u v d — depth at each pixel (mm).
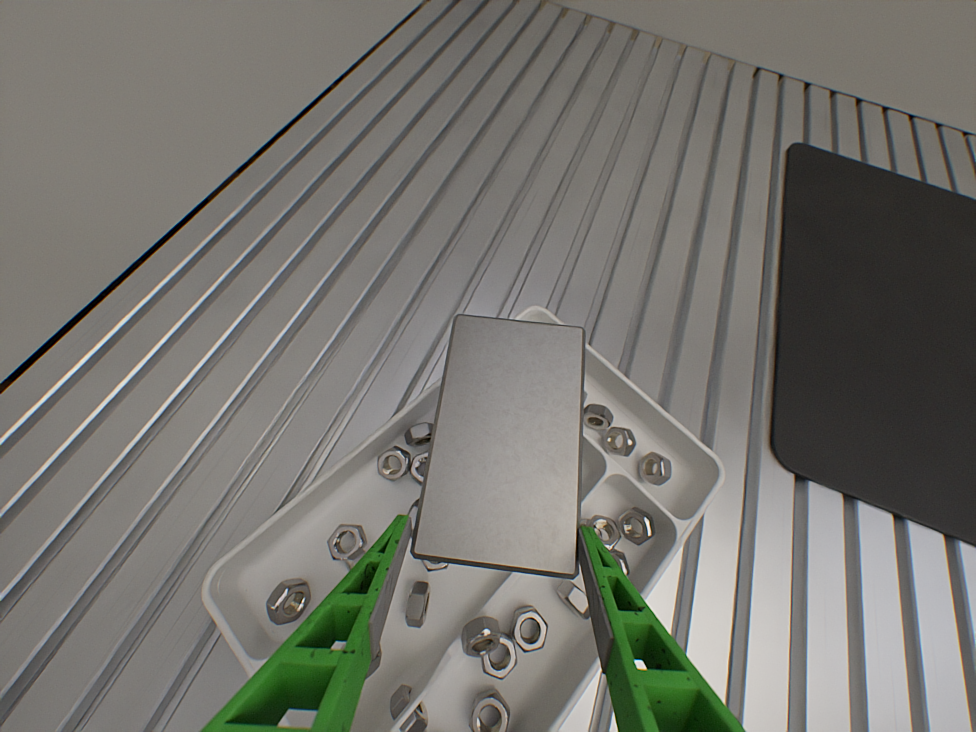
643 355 300
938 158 462
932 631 233
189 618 202
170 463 234
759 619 227
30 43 203
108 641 195
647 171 399
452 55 459
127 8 234
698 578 234
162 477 230
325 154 364
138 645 196
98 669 190
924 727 213
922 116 497
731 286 342
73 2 212
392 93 415
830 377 303
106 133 247
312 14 357
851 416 289
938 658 227
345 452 246
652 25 521
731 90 485
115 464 231
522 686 202
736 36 499
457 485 137
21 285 236
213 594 185
